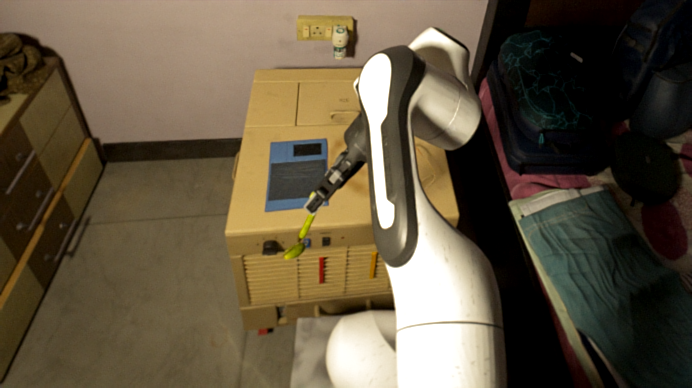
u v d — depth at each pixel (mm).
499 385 441
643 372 917
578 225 1172
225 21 1510
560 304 1071
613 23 1668
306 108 1381
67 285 1428
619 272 1078
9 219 1256
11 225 1265
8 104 1293
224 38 1546
